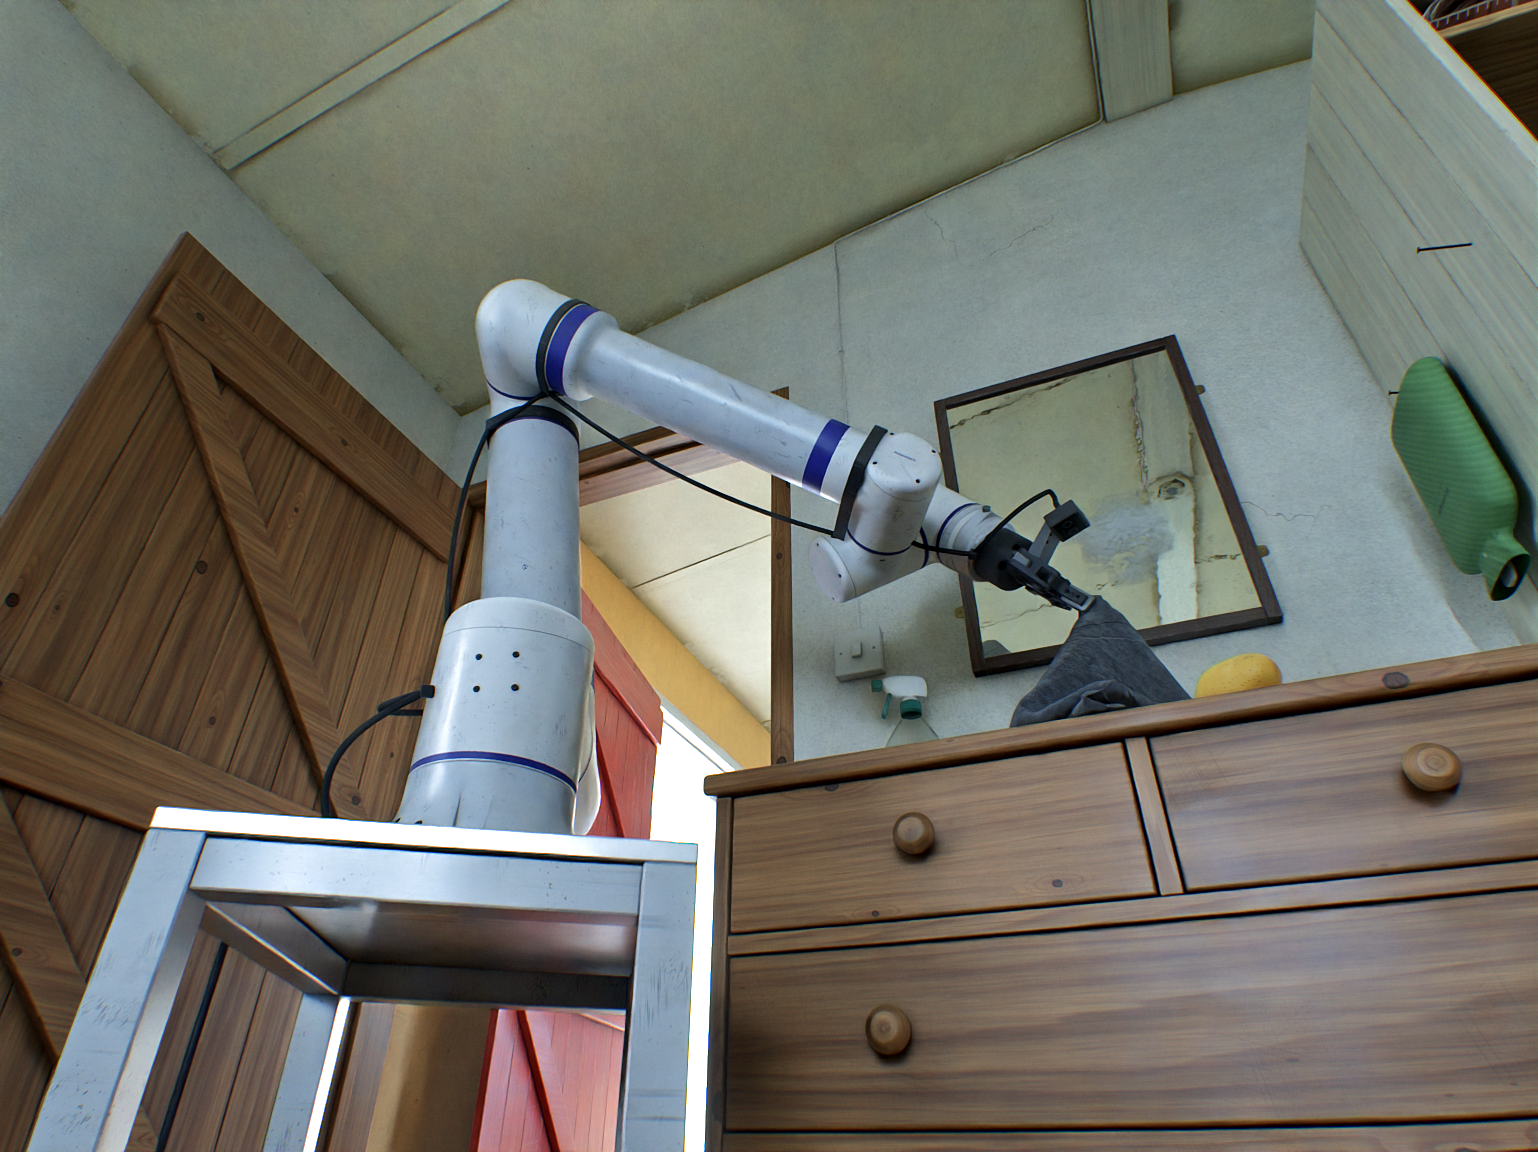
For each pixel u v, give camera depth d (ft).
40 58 5.169
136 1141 4.006
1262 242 5.588
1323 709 2.689
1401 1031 2.203
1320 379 4.907
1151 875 2.629
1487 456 3.506
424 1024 6.334
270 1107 4.715
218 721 4.948
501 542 3.778
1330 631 4.179
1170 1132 2.285
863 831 3.066
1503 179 3.101
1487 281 3.379
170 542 4.911
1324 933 2.378
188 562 4.988
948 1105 2.523
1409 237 3.945
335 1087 5.202
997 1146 2.423
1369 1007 2.254
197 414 5.171
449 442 8.108
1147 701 2.949
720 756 12.129
